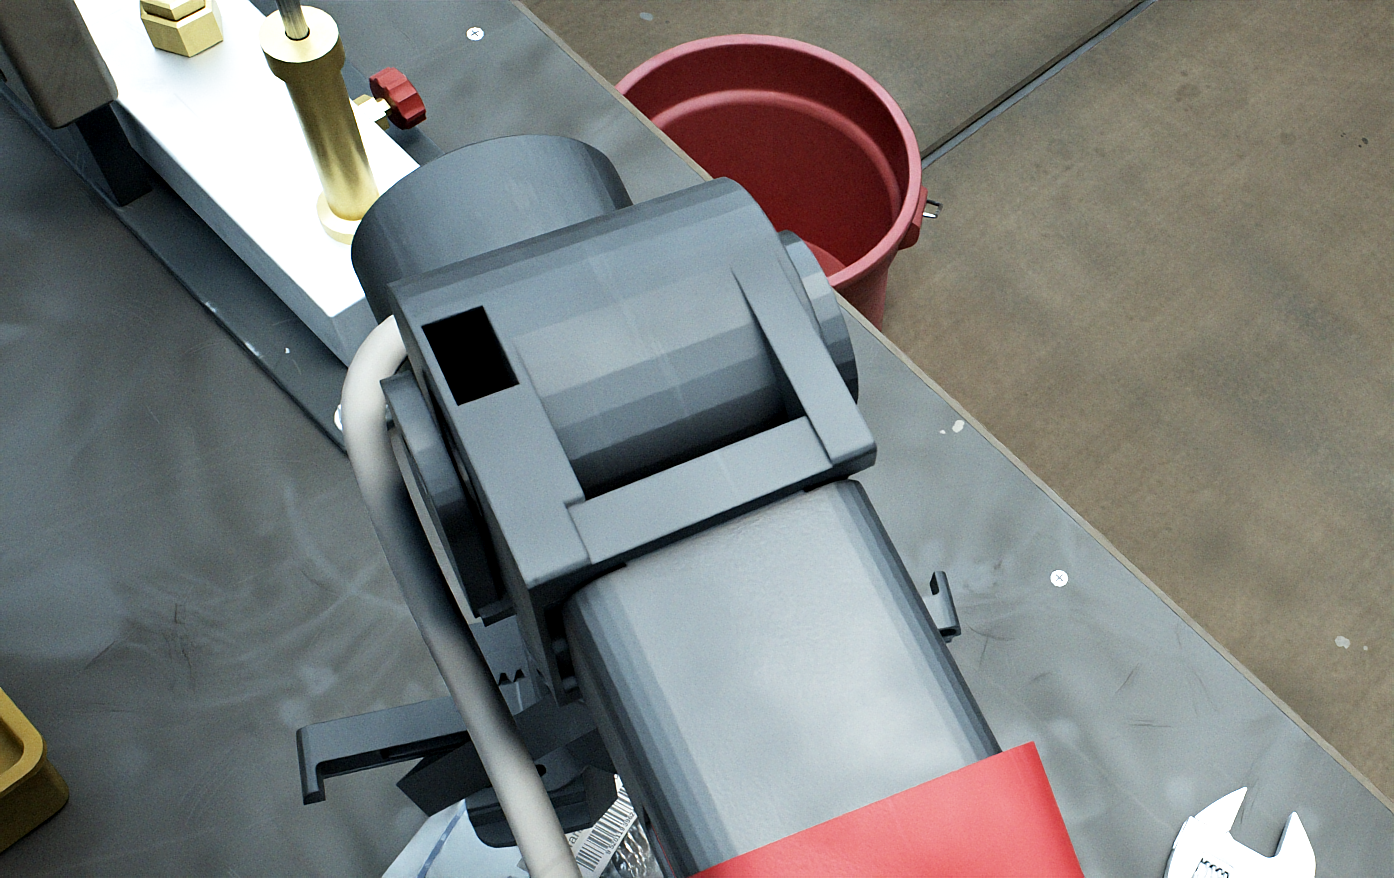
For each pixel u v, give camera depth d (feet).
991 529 2.489
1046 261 6.492
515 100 2.699
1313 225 6.844
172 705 2.138
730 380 0.884
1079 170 6.745
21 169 2.466
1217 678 2.442
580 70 2.753
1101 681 2.404
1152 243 6.637
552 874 0.918
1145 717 2.390
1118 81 7.020
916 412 2.562
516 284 0.867
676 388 0.871
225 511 2.275
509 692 1.384
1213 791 2.356
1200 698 2.422
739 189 0.933
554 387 0.846
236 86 2.408
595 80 2.751
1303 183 6.944
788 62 5.540
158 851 2.051
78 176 2.467
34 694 2.112
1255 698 2.439
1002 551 2.475
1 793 1.885
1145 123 6.936
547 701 1.225
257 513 2.283
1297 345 6.531
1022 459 6.041
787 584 0.841
